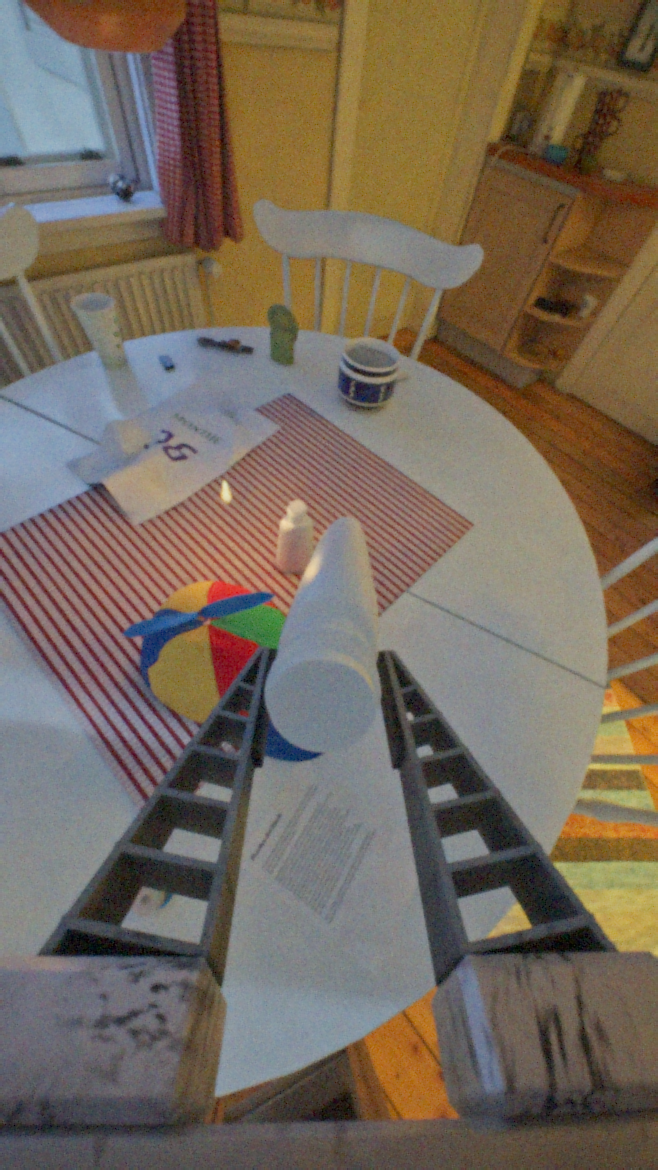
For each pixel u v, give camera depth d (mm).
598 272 1777
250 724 77
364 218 932
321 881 386
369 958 359
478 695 506
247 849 393
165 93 934
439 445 768
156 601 525
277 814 412
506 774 458
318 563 107
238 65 1054
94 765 417
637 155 1637
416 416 810
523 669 533
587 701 518
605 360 2125
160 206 1096
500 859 56
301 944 360
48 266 1097
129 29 169
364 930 370
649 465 2071
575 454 2047
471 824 69
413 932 373
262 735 77
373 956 360
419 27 1390
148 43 179
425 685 505
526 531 671
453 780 77
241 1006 334
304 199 1424
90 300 728
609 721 664
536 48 1583
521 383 2300
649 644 1471
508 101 1657
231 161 1114
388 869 397
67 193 1050
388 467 714
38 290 1078
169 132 984
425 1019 872
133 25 168
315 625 87
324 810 419
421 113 1622
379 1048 840
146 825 60
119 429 649
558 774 465
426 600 577
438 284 982
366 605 92
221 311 1522
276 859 392
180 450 674
